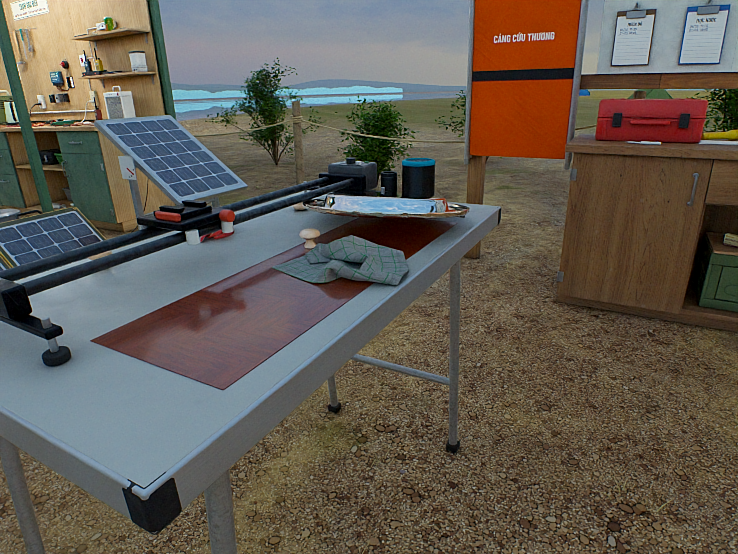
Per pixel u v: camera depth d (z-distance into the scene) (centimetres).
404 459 137.2
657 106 197.4
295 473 133.1
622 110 203.6
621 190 199.7
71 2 403.2
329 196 92.4
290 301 63.9
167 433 39.3
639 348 191.3
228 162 778.9
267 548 110.6
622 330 206.0
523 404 159.6
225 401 43.3
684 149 181.1
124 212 381.3
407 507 121.0
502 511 118.8
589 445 140.0
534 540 110.6
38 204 449.8
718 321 203.5
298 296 65.4
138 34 377.4
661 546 107.4
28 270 59.5
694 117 192.7
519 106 250.6
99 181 367.6
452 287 116.0
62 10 412.3
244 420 41.8
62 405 43.2
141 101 401.5
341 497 124.6
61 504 123.5
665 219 195.2
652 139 202.4
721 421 147.4
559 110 241.9
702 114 191.5
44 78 457.8
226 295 66.4
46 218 284.2
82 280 73.8
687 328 205.8
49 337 48.3
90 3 392.3
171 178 285.5
